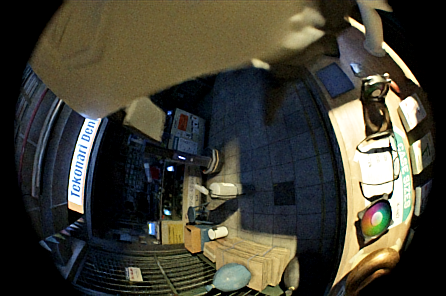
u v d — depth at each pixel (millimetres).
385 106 143
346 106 284
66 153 510
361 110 232
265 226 1211
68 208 492
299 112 1309
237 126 2155
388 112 133
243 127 2029
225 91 2844
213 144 2598
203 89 3631
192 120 2749
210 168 1998
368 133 205
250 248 1028
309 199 955
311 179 1010
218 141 2484
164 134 1743
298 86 1376
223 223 1735
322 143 1012
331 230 638
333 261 427
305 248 741
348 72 271
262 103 76
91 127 1120
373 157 178
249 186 1517
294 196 1093
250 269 712
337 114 312
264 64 55
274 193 1291
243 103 2196
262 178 1488
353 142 250
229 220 1666
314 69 407
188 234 1687
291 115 1391
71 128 574
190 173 2326
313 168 1028
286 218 1064
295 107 1366
